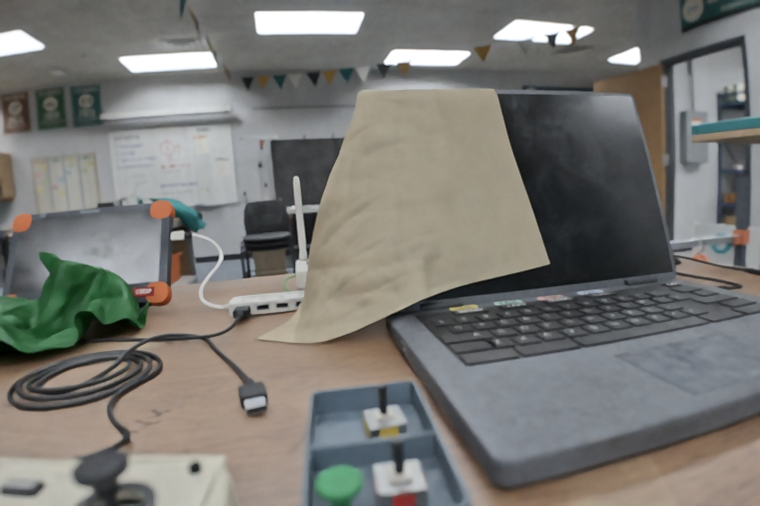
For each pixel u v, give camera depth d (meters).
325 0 4.091
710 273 0.507
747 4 2.990
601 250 0.419
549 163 0.427
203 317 0.464
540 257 0.405
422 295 0.356
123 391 0.273
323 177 6.400
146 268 0.505
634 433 0.171
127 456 0.129
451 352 0.274
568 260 0.411
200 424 0.233
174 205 2.100
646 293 0.376
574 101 0.446
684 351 0.243
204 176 6.247
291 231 6.428
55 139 5.690
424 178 0.392
